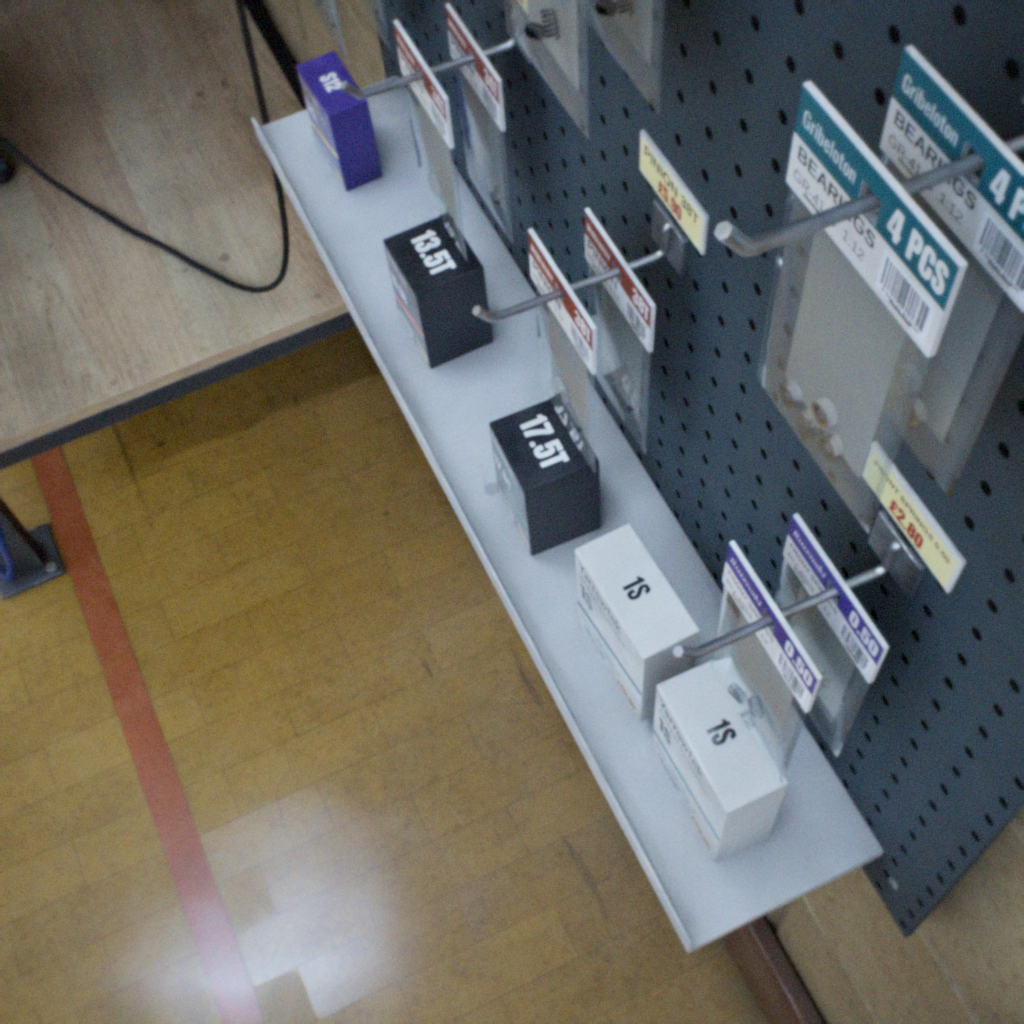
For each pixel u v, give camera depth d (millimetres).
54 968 1405
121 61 1726
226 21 1750
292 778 1491
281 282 1524
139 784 1500
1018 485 459
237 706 1538
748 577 570
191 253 1555
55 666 1580
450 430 913
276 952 1398
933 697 600
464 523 870
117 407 1479
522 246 945
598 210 756
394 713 1521
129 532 1664
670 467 832
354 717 1522
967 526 505
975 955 763
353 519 1652
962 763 601
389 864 1436
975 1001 795
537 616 839
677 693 706
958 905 755
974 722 571
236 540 1648
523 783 1470
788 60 485
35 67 1731
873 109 446
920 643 589
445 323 905
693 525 837
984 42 378
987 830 606
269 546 1641
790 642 554
